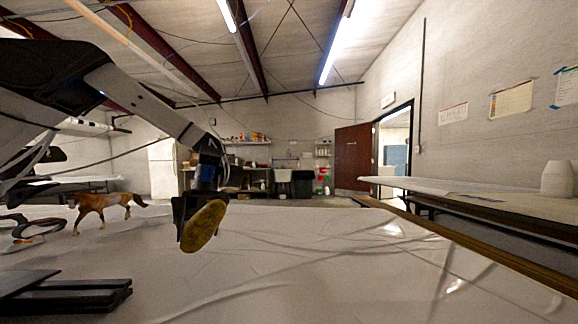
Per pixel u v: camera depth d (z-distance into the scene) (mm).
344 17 1513
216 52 2321
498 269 243
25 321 178
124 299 202
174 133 276
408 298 201
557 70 926
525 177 1057
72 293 187
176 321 175
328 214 542
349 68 3031
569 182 721
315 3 1741
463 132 1429
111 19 1723
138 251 322
